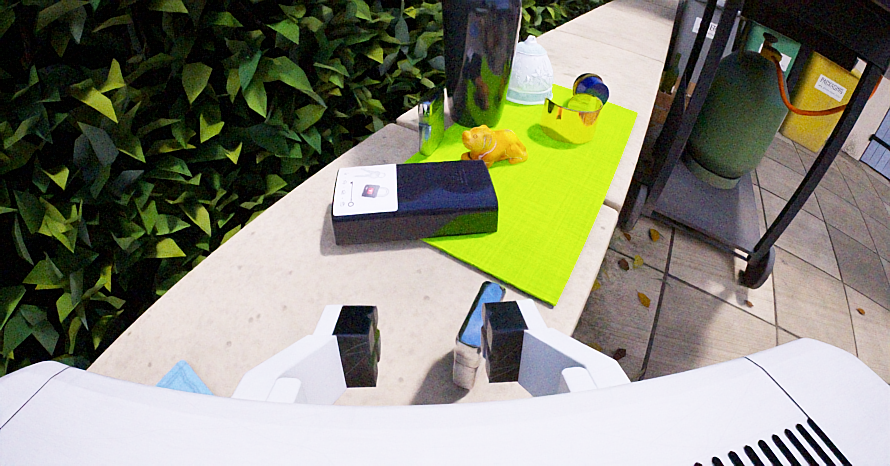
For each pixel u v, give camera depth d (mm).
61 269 219
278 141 475
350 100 640
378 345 99
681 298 897
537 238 265
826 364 51
